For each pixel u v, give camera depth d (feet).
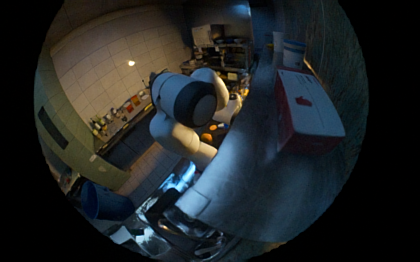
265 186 0.284
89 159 2.140
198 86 0.614
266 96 0.765
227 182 0.358
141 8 4.364
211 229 1.015
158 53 6.922
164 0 5.023
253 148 0.465
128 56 5.129
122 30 4.168
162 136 0.739
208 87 0.654
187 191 0.344
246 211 0.215
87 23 2.022
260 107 0.688
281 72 0.634
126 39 4.624
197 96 0.579
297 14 1.153
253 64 6.586
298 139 0.276
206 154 1.246
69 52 1.711
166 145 0.800
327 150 0.189
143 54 5.968
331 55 0.407
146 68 6.461
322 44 0.555
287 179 0.260
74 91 2.545
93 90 3.662
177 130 0.805
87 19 1.797
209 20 6.878
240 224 0.166
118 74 4.884
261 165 0.376
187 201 0.301
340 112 0.289
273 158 0.380
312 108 0.305
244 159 0.431
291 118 0.325
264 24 7.939
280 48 1.751
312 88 0.405
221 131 2.933
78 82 2.714
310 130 0.237
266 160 0.387
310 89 0.405
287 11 1.913
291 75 0.574
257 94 0.812
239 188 0.318
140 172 4.408
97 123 4.030
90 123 3.595
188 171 2.111
